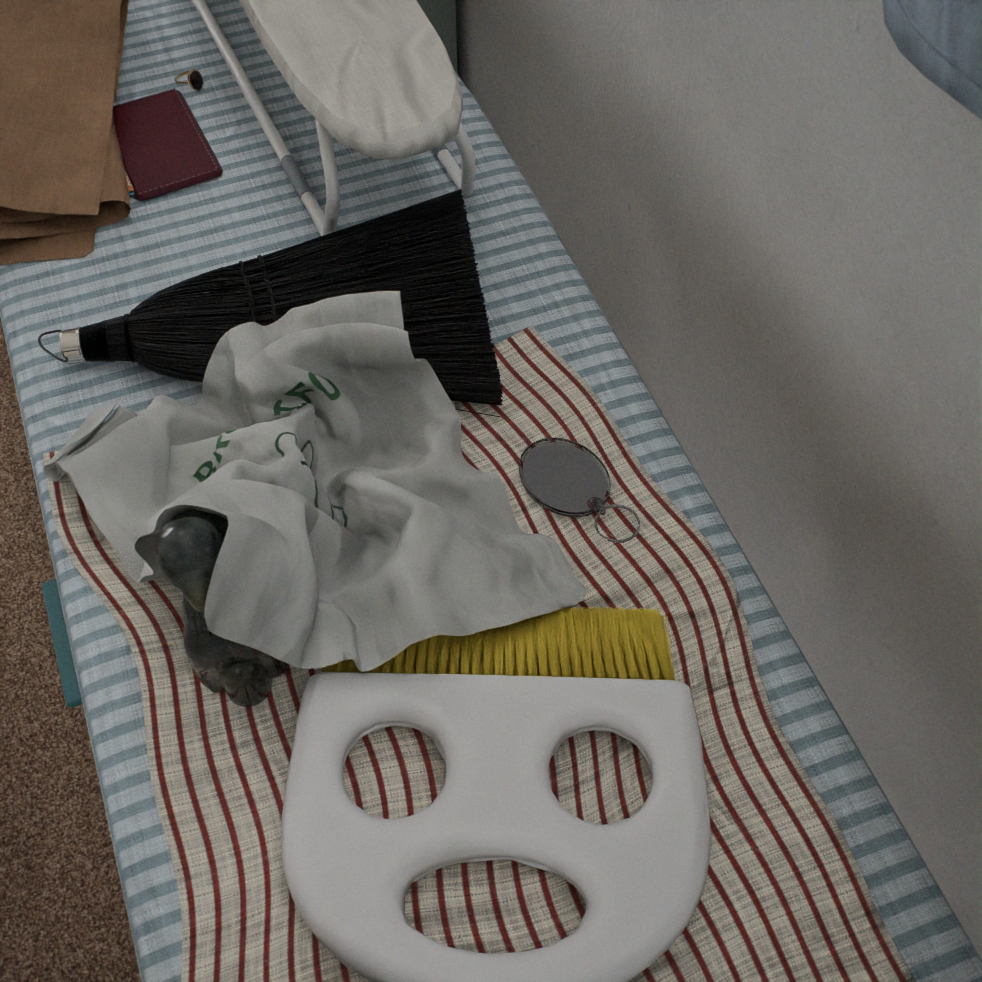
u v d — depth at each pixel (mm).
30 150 824
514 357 758
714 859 584
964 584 756
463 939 564
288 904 573
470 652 627
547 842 563
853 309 782
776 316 885
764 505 1005
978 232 641
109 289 794
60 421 734
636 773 608
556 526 690
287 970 556
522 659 619
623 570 673
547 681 607
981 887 852
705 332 1012
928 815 895
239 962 558
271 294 761
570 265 807
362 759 613
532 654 620
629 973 538
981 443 695
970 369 684
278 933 565
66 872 1464
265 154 866
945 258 675
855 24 686
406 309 753
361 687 604
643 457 717
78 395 745
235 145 872
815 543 936
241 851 586
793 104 776
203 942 563
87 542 684
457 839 564
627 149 1051
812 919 567
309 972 556
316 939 564
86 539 685
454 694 603
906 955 560
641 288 1118
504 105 1339
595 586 668
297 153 867
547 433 726
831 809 598
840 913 569
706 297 989
